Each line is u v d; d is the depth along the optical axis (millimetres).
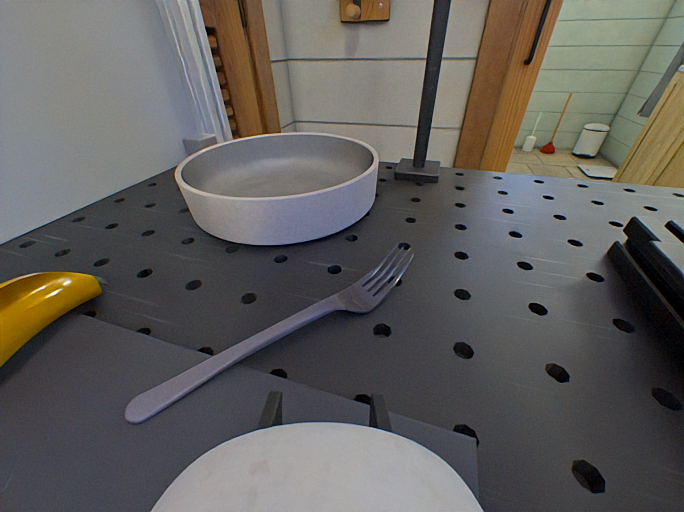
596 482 124
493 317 193
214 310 202
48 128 295
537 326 186
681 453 127
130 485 118
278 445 55
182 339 182
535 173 2531
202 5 555
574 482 120
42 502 114
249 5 669
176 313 200
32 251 266
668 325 174
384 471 51
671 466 123
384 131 959
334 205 251
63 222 310
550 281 220
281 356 171
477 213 310
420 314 196
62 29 291
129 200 352
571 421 139
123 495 116
